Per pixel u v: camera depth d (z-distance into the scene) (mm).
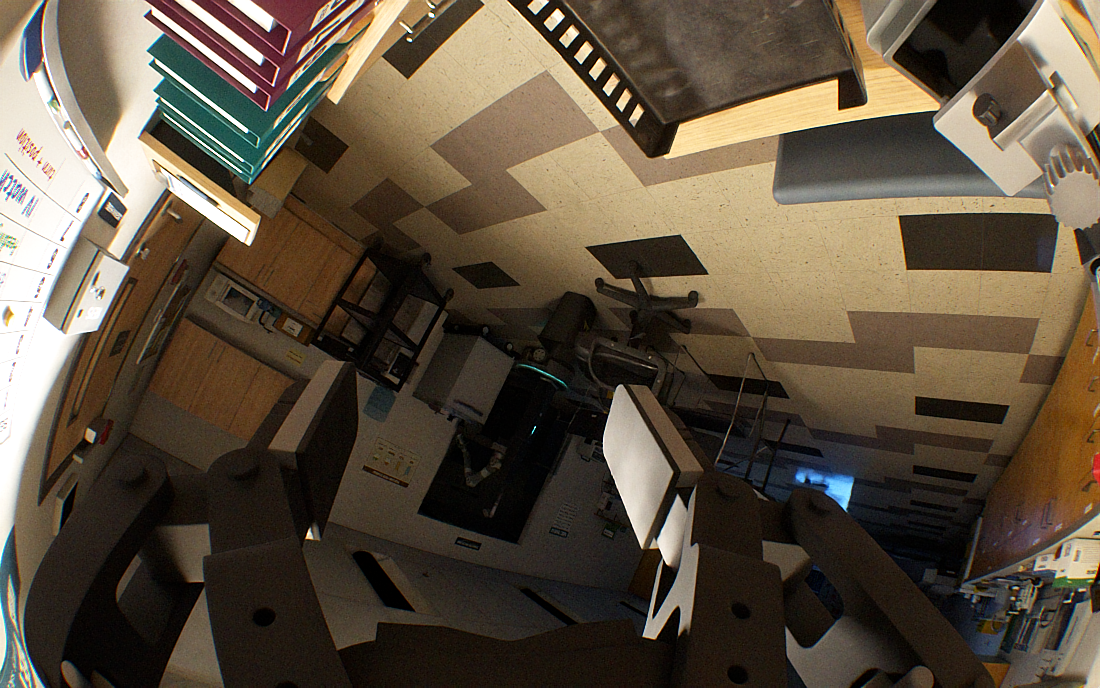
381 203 2857
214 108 503
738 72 385
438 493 9259
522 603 4630
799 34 314
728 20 336
